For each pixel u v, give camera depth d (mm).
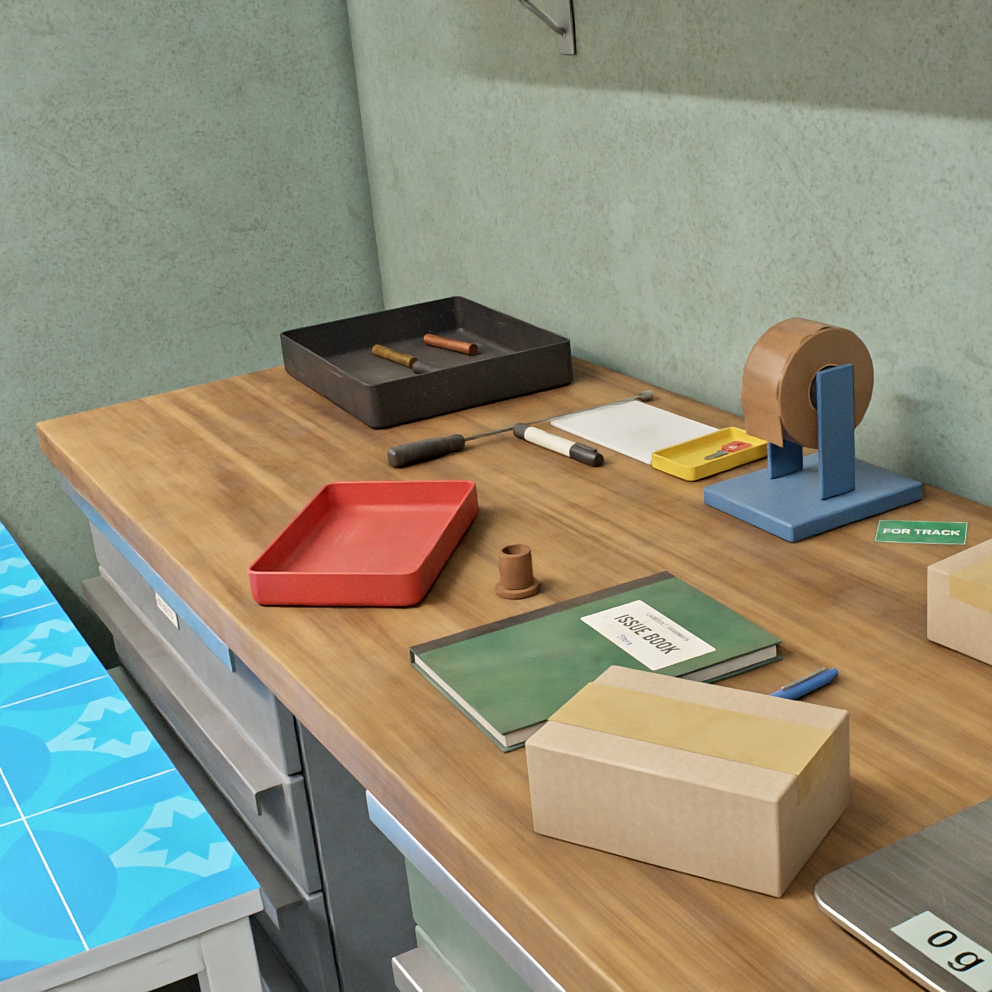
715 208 1483
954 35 1157
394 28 1998
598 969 746
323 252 2188
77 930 1067
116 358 2079
